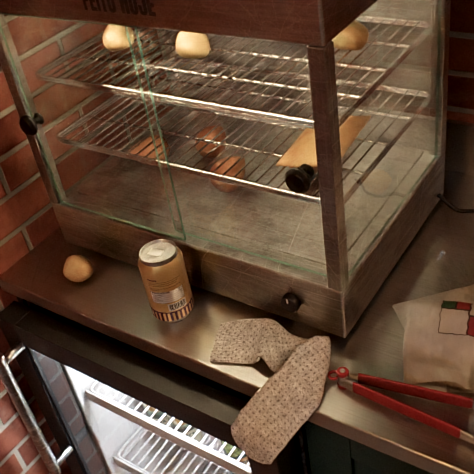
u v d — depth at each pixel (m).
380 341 0.981
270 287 1.006
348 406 0.902
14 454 1.380
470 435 0.815
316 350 0.932
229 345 1.003
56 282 1.199
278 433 0.919
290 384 0.922
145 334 1.065
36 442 1.313
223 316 1.070
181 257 1.025
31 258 1.266
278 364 0.963
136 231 1.117
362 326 1.009
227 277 1.051
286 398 0.919
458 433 0.824
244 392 0.978
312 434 0.980
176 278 1.022
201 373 1.015
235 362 0.987
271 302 1.025
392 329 0.995
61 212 1.216
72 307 1.141
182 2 0.792
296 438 1.009
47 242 1.298
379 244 0.999
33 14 0.951
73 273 1.169
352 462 0.971
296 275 0.967
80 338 1.144
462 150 1.241
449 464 0.814
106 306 1.130
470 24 1.114
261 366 0.979
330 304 0.953
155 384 1.041
